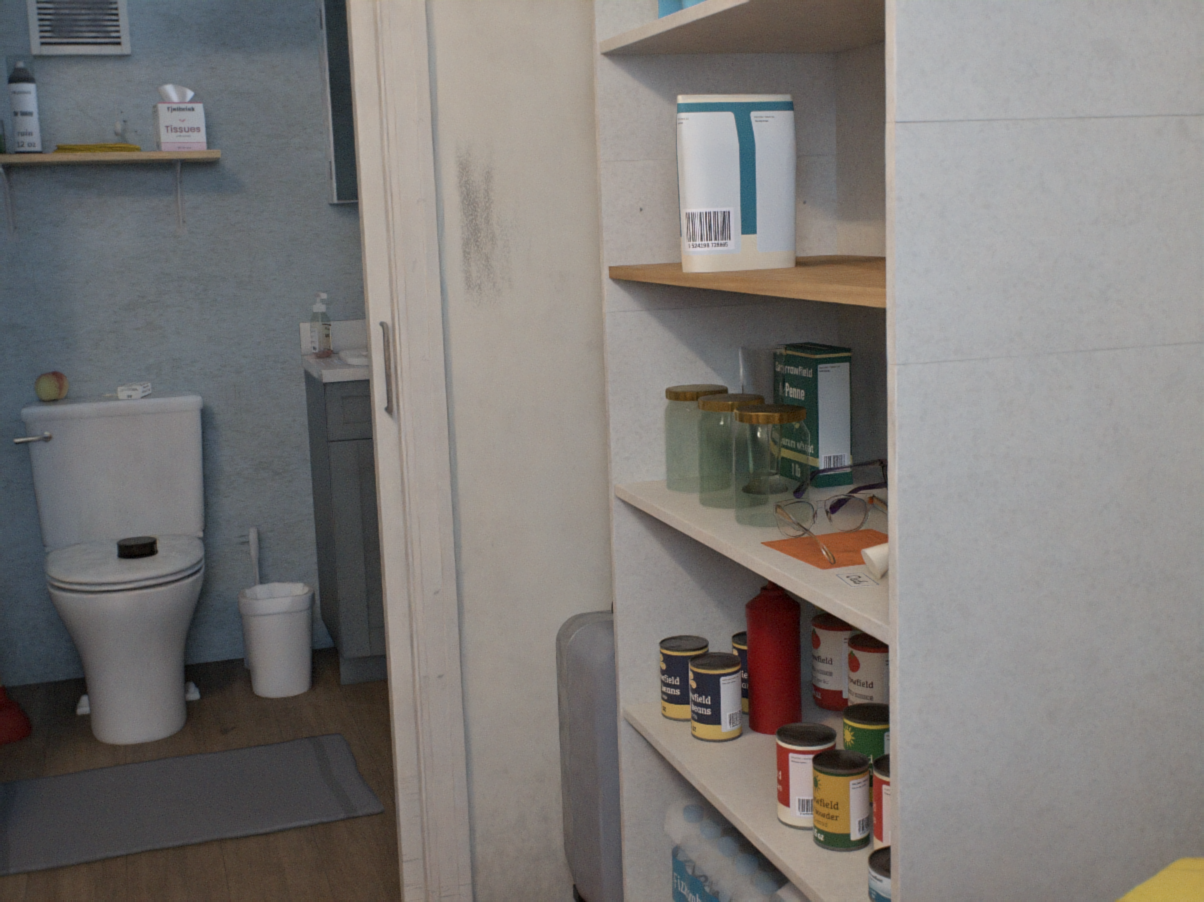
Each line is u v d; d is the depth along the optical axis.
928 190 1.379
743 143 1.885
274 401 4.142
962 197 1.390
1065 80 1.405
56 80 3.862
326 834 2.990
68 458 3.809
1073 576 1.486
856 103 2.226
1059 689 1.500
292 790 3.210
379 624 3.874
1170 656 1.535
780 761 1.850
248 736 3.574
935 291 1.395
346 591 3.827
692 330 2.272
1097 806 1.534
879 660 2.115
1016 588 1.468
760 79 2.248
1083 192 1.428
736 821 1.896
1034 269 1.424
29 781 3.312
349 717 3.681
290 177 4.071
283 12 4.005
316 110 4.066
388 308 2.437
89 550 3.638
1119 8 1.411
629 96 2.191
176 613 3.502
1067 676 1.501
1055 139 1.411
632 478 2.276
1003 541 1.456
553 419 2.506
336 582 3.839
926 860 1.481
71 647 4.072
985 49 1.376
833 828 1.776
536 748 2.580
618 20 2.170
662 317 2.254
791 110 1.922
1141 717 1.535
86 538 3.858
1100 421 1.470
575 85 2.437
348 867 2.836
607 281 2.220
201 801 3.169
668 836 2.380
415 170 2.365
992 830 1.500
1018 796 1.503
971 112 1.381
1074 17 1.398
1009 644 1.475
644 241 2.229
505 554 2.514
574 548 2.550
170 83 3.945
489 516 2.496
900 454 1.409
